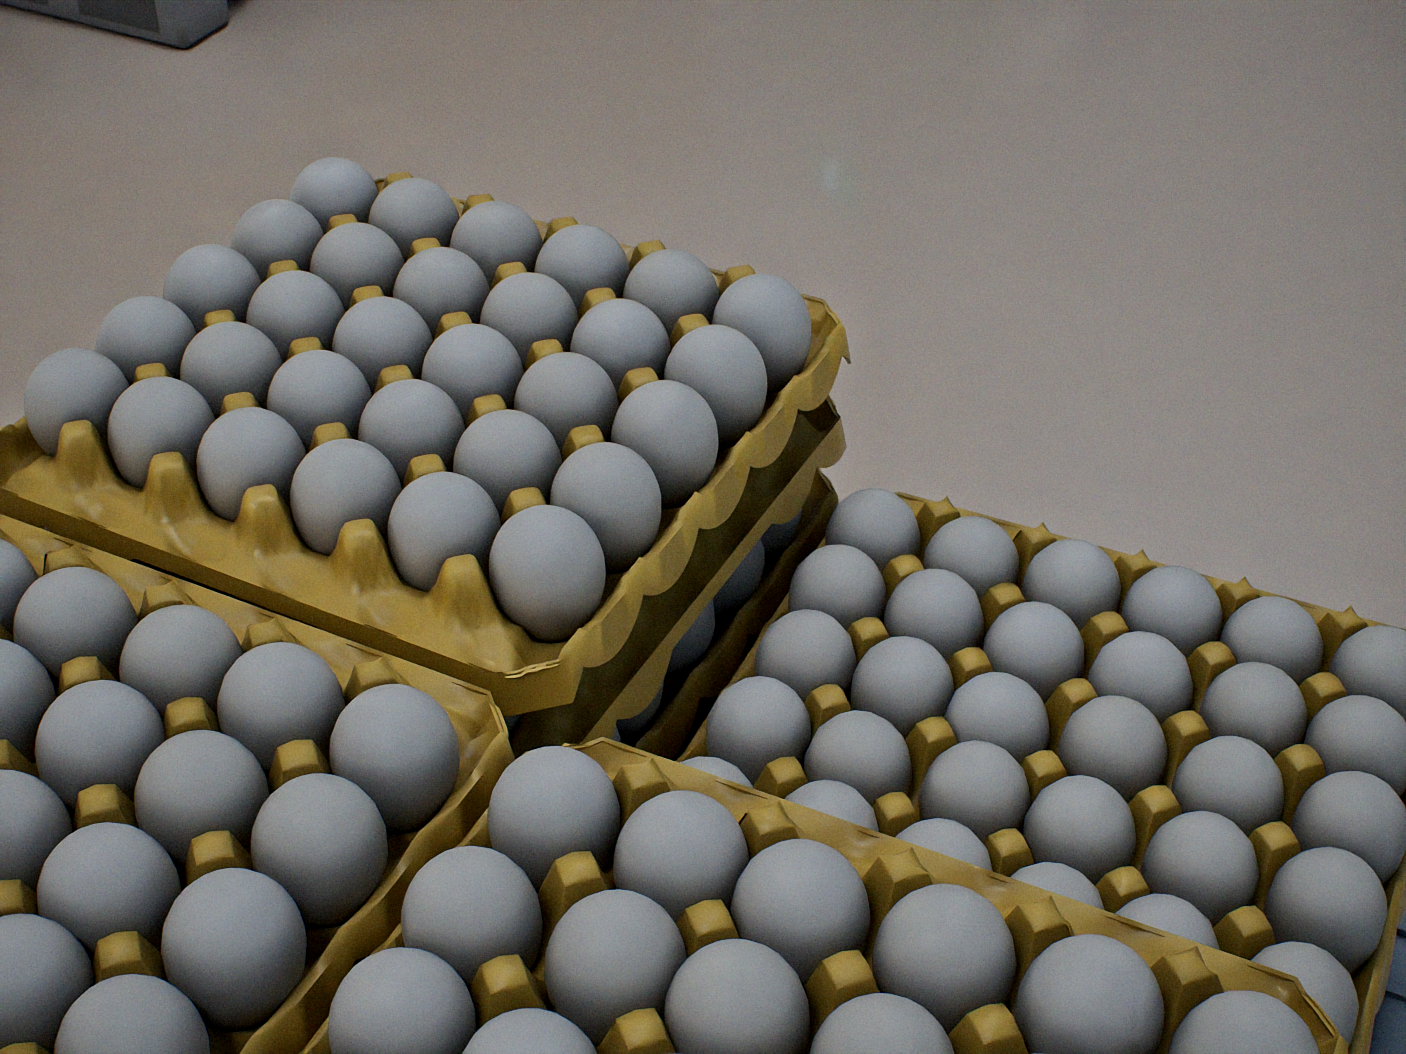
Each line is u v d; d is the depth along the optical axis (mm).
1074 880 770
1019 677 883
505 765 738
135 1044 599
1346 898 767
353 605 797
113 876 648
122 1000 605
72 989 628
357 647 779
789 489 938
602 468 808
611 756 739
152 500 834
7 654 727
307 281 916
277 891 648
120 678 744
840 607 911
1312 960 740
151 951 649
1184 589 901
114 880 648
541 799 673
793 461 950
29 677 728
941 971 625
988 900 648
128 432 845
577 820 674
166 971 643
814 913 639
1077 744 842
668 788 697
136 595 806
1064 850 799
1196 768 825
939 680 867
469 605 782
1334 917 767
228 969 631
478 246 957
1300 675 886
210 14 2829
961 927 628
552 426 859
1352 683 875
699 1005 611
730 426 885
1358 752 833
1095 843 797
